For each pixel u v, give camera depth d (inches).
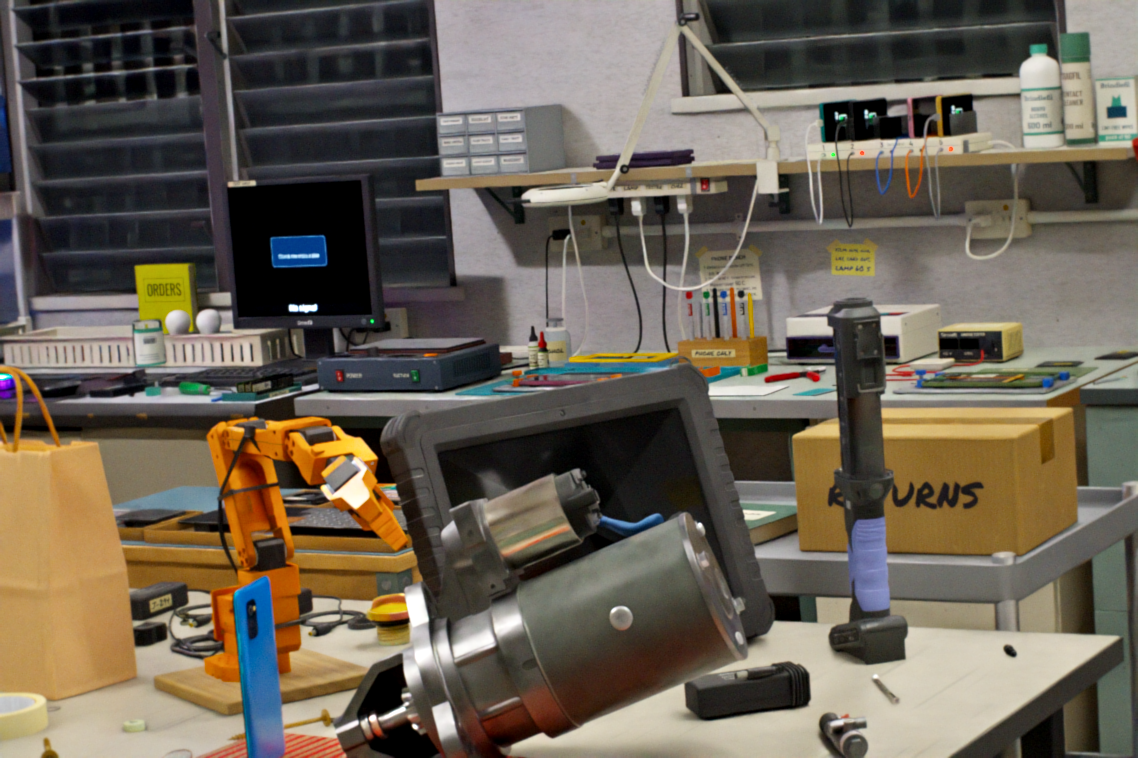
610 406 102.29
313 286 208.71
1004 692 93.14
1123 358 179.12
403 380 190.00
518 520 85.56
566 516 85.41
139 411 196.39
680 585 83.44
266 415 192.14
